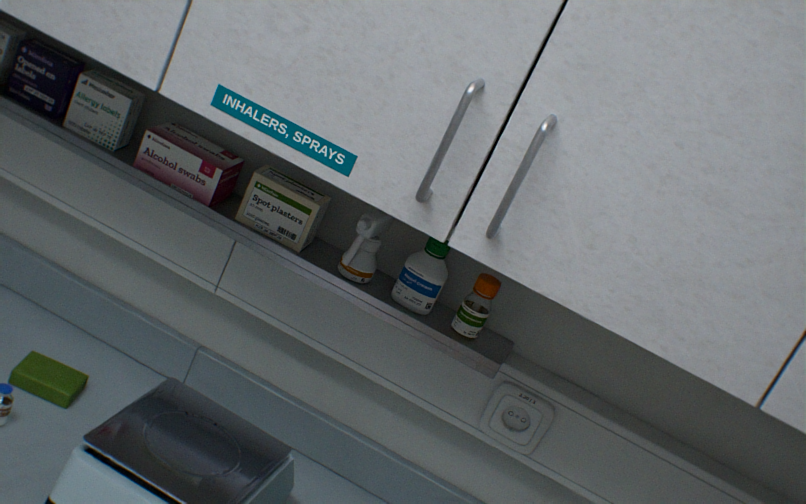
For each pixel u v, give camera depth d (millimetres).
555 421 1589
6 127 1712
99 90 1622
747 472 1585
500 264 1243
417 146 1233
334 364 1723
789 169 1131
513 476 1689
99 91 1622
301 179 1657
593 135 1177
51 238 1805
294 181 1610
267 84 1263
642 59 1142
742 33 1109
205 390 1774
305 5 1226
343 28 1221
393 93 1225
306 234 1589
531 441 1594
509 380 1592
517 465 1682
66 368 1664
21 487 1456
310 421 1735
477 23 1179
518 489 1692
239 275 1668
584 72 1162
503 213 1186
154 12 1278
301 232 1590
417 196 1208
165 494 1377
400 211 1259
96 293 1783
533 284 1238
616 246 1201
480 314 1554
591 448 1585
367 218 1538
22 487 1457
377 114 1236
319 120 1257
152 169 1615
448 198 1239
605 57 1152
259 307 1673
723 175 1150
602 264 1210
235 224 1576
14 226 1819
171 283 1765
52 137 1621
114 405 1677
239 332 1754
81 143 1610
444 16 1187
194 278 1691
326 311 1644
